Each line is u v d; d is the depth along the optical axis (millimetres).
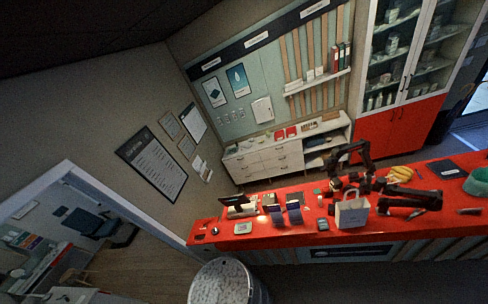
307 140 2629
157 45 1926
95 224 3653
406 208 1222
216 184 2746
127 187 1348
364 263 1857
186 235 1904
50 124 977
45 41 731
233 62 2133
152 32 1474
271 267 2222
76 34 808
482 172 1118
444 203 1151
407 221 1164
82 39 897
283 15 1761
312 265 2047
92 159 1149
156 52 1893
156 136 1710
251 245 1573
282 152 2614
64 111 1046
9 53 675
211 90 2403
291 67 2115
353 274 1829
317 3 1673
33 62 845
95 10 716
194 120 2395
